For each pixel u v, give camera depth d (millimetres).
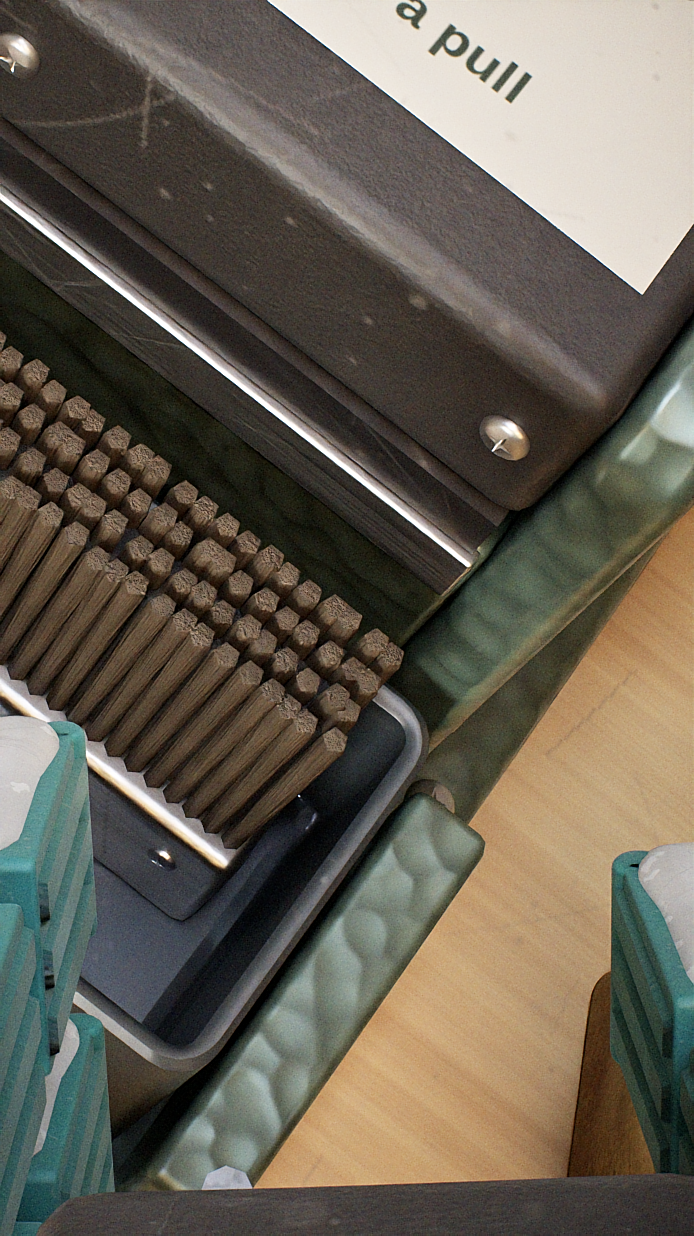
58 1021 238
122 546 364
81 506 358
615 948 259
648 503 339
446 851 403
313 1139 438
